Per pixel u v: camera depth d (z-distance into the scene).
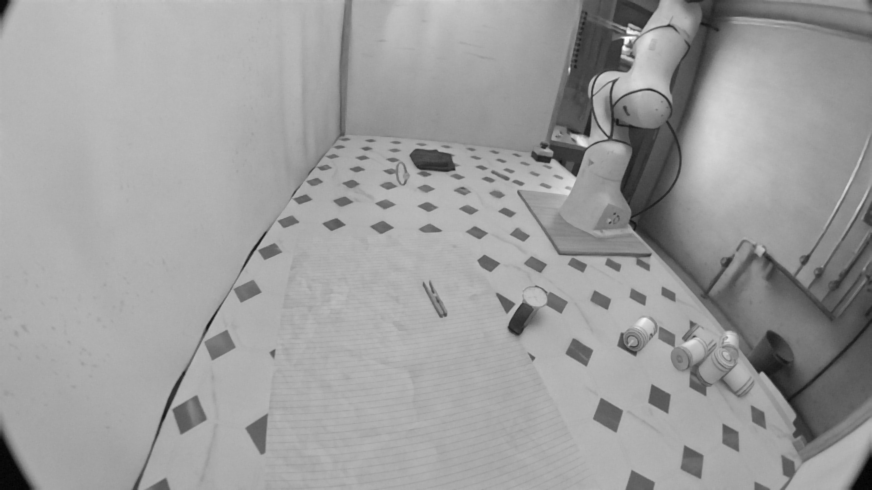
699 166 1.990
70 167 0.115
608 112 0.577
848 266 0.699
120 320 0.171
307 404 0.268
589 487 0.214
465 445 0.257
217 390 0.251
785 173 1.188
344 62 0.962
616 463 0.235
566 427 0.277
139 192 0.200
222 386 0.257
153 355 0.210
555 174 1.042
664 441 0.250
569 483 0.220
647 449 0.244
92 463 0.094
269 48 0.422
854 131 0.646
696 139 2.004
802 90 0.964
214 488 0.164
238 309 0.355
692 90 1.982
